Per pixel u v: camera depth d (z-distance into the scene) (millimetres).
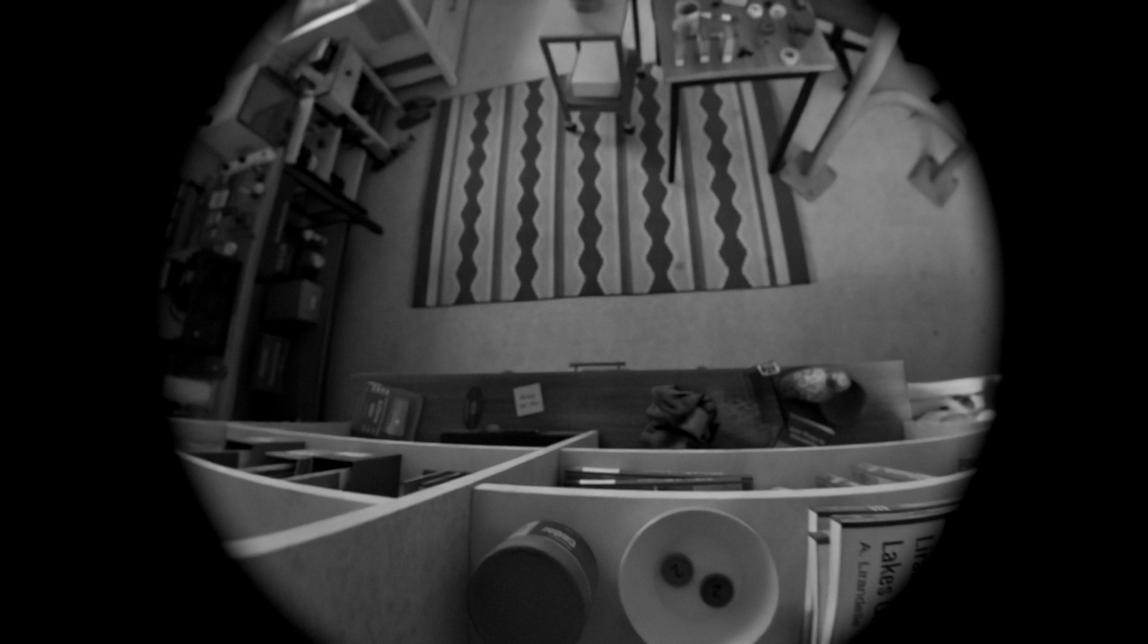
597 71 1884
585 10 1546
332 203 1917
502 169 2238
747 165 1930
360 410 1115
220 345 1297
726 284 1801
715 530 248
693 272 1848
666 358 1777
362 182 2469
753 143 1954
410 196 2341
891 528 197
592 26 1522
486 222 2165
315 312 1975
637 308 1865
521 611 220
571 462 580
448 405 1090
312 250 2132
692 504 268
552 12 1596
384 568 195
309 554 148
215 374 1299
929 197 1681
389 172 2436
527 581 225
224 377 1283
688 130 2051
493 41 2565
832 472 501
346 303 2240
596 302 1916
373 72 2305
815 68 1191
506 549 231
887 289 1641
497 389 1072
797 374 812
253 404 1980
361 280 2258
